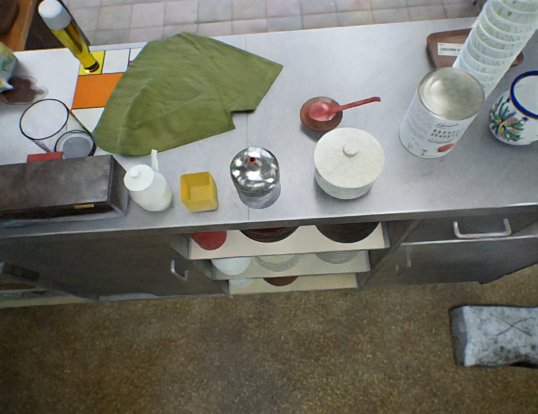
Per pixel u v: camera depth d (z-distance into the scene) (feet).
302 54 2.455
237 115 2.303
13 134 2.335
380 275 3.997
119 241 2.523
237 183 1.831
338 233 2.797
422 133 1.945
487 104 2.241
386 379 4.564
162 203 1.994
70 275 3.700
